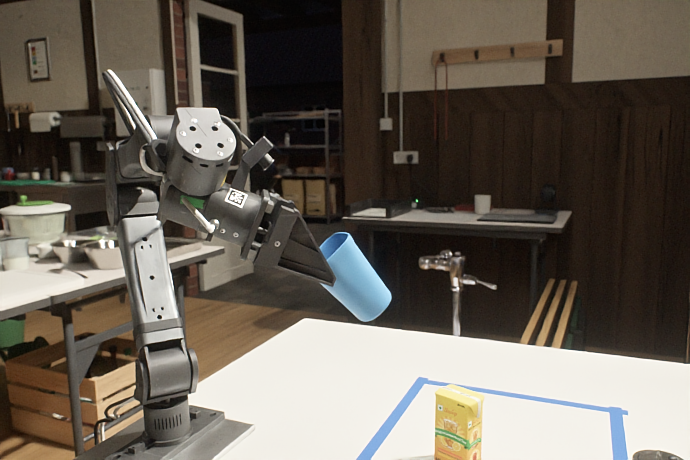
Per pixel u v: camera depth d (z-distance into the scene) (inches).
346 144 136.88
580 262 125.27
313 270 25.63
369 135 134.09
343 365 45.77
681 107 113.25
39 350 97.11
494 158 129.82
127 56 170.22
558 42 120.14
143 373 31.13
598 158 120.82
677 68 112.53
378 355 47.77
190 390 33.34
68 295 65.35
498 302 134.20
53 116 181.39
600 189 121.52
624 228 120.65
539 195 126.86
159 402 32.91
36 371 89.03
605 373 43.32
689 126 113.15
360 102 133.85
